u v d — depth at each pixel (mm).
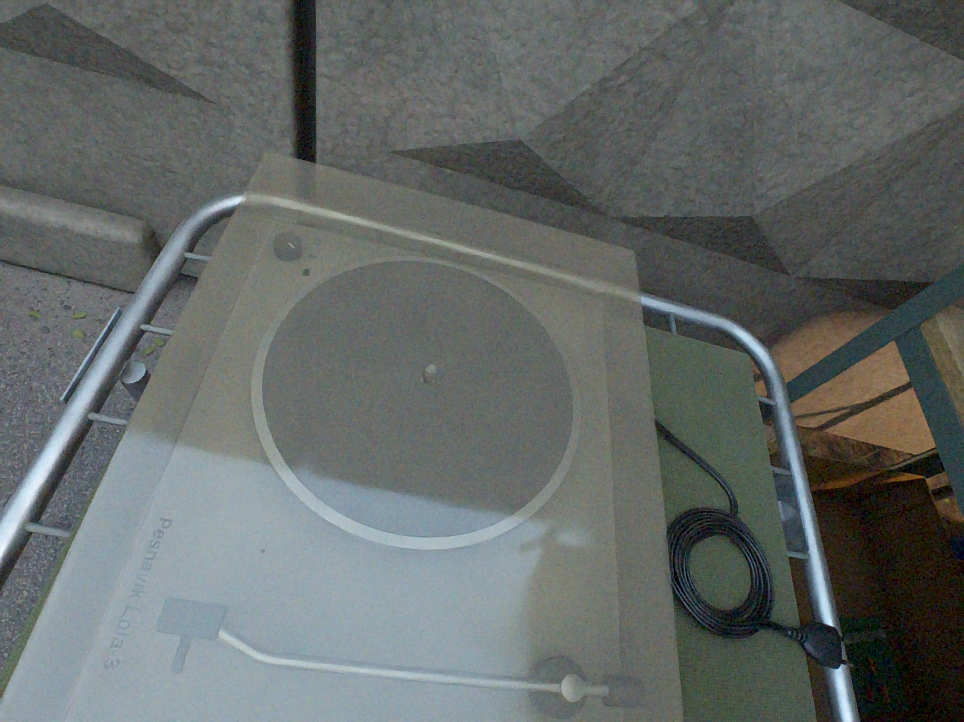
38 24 500
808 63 471
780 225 617
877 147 524
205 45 526
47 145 656
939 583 669
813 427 1061
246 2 488
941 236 599
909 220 598
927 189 565
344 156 631
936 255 618
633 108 531
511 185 640
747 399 538
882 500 774
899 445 1088
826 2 433
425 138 587
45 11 481
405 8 480
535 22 465
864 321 773
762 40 461
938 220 586
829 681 410
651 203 630
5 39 531
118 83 573
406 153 616
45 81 577
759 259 689
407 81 539
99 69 557
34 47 537
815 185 563
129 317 403
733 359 564
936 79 470
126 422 365
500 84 509
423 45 503
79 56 540
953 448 425
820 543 469
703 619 391
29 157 676
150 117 608
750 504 470
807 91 490
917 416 982
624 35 468
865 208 605
